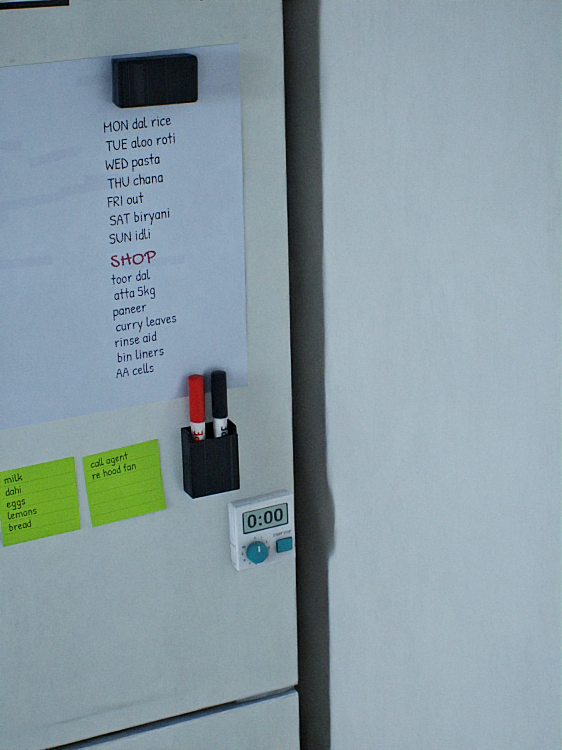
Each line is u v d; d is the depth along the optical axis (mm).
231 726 1925
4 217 1647
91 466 1761
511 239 1486
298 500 1976
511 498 1558
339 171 1750
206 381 1784
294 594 1907
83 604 1805
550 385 1470
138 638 1844
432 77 1558
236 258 1757
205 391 1787
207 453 1784
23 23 1600
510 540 1572
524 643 1580
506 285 1506
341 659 1943
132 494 1789
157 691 1873
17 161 1636
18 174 1640
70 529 1772
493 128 1483
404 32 1589
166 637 1857
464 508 1637
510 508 1562
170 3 1651
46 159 1646
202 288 1751
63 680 1822
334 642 1953
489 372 1555
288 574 1896
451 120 1542
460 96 1521
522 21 1417
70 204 1669
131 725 1873
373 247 1712
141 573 1822
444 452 1654
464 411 1607
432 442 1671
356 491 1838
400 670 1816
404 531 1755
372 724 1899
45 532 1761
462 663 1692
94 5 1622
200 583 1854
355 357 1788
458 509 1648
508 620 1599
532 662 1573
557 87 1389
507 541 1577
